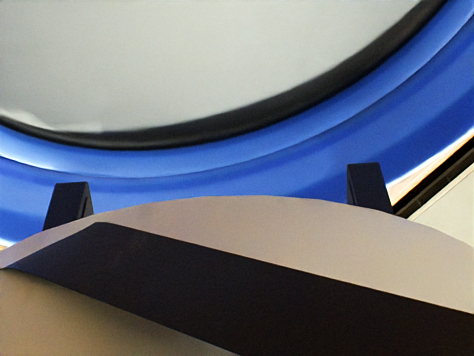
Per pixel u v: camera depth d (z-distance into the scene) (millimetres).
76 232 84
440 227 1955
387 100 272
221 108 267
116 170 264
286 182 278
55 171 258
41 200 252
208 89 257
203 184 276
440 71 262
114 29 226
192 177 277
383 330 53
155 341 68
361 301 56
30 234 245
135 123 262
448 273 80
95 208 262
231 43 243
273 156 280
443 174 2045
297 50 254
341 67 268
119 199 266
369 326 53
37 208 252
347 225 83
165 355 66
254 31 241
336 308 57
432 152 263
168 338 68
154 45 235
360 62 269
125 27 226
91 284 71
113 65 237
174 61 242
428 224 1982
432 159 263
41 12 216
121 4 219
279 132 276
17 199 247
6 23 216
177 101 258
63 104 246
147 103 255
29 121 249
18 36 220
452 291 77
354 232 81
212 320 60
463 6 249
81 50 230
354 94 271
